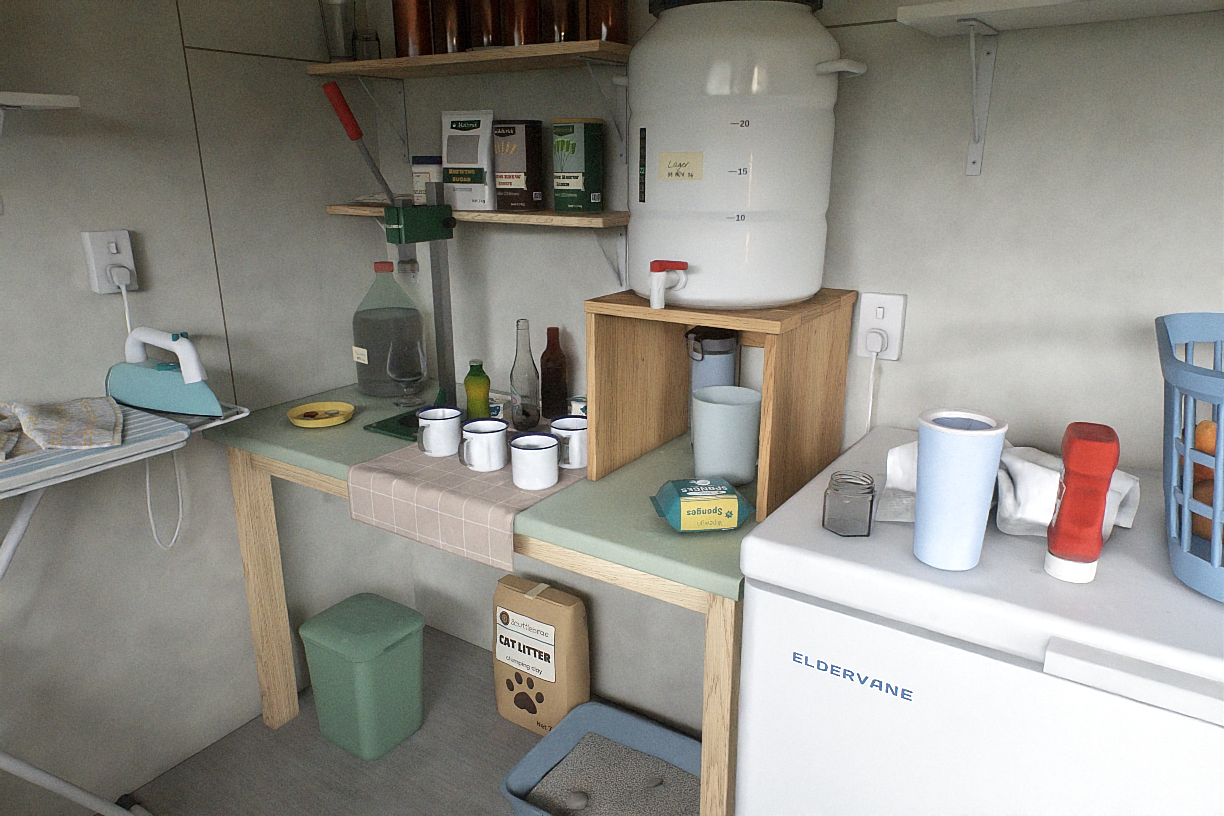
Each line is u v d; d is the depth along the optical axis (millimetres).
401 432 1734
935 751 968
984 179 1359
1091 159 1274
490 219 1709
